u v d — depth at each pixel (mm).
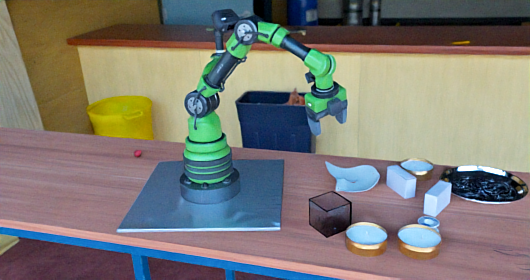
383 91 3449
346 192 1450
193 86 3889
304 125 3254
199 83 1325
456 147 3448
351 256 1162
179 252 1246
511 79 3177
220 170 1394
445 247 1182
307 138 3292
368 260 1145
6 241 3172
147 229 1291
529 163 3344
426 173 1486
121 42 3805
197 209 1374
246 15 5271
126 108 4078
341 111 1224
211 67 1580
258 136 3375
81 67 4141
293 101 3300
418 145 3523
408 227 1218
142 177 1601
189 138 1408
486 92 3251
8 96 3303
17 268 2990
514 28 3522
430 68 3297
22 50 3543
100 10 4321
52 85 3843
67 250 3137
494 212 1319
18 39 3503
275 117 3279
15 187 1576
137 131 3758
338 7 10705
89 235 1319
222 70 1284
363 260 1146
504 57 3140
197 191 1384
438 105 3374
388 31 3662
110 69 4061
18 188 1568
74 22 4023
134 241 1279
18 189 1562
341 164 1629
